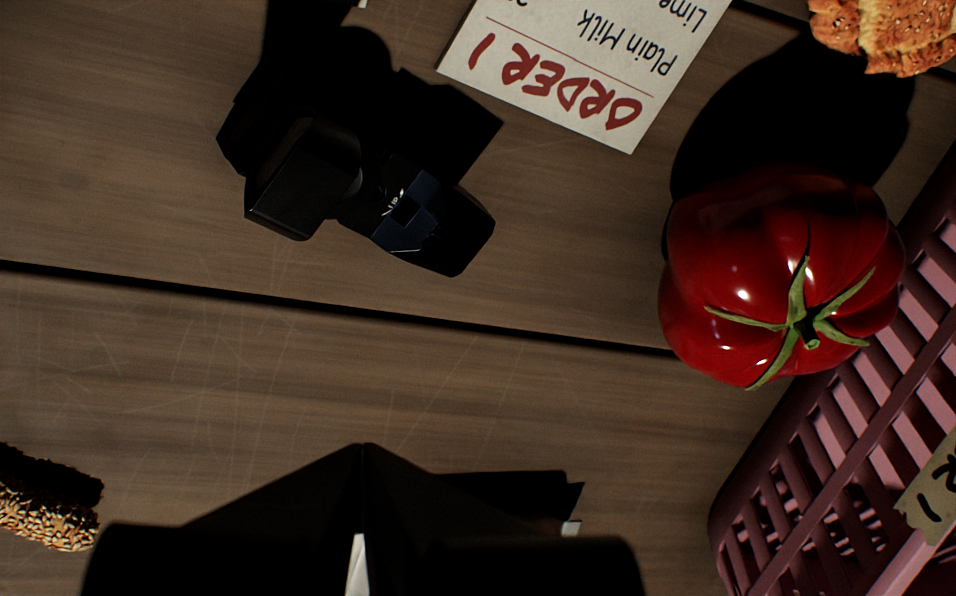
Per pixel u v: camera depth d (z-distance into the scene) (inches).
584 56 16.18
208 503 18.08
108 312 15.65
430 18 15.11
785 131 18.44
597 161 17.36
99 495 17.22
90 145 14.32
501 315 18.27
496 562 4.91
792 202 16.41
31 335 15.40
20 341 15.39
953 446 17.71
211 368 16.75
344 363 17.61
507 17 15.41
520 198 17.20
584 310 18.87
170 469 17.45
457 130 16.17
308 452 18.29
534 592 4.84
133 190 14.85
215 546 4.84
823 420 22.54
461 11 15.22
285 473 18.34
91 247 15.05
